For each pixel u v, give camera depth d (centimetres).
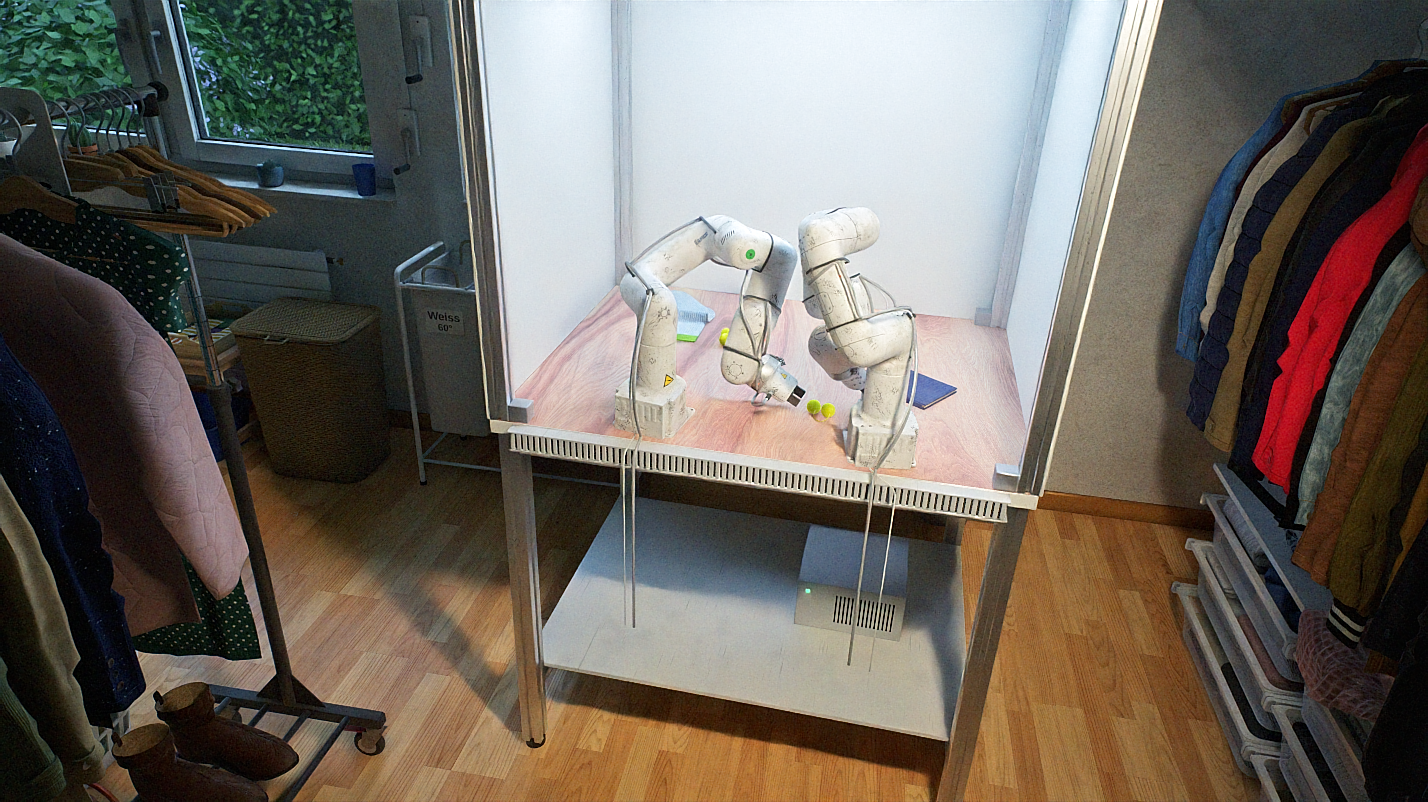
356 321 306.5
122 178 139.2
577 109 205.0
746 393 193.8
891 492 164.2
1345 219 163.4
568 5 192.4
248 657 169.6
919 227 230.3
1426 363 132.3
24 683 112.9
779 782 214.4
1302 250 174.2
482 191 158.1
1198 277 225.0
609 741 223.1
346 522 299.9
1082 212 139.3
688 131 231.6
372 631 254.4
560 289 208.6
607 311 232.7
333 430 309.1
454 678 239.7
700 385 196.4
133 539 137.2
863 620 224.1
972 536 307.3
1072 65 186.8
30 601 108.1
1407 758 126.8
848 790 213.2
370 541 291.2
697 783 213.2
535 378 196.1
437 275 309.7
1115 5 153.0
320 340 291.6
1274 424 176.2
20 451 109.3
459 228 316.4
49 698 113.7
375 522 300.5
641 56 225.8
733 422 181.9
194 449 134.0
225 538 142.7
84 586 120.8
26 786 112.8
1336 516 153.0
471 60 148.3
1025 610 274.0
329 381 299.7
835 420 184.5
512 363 176.7
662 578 243.2
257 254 326.1
